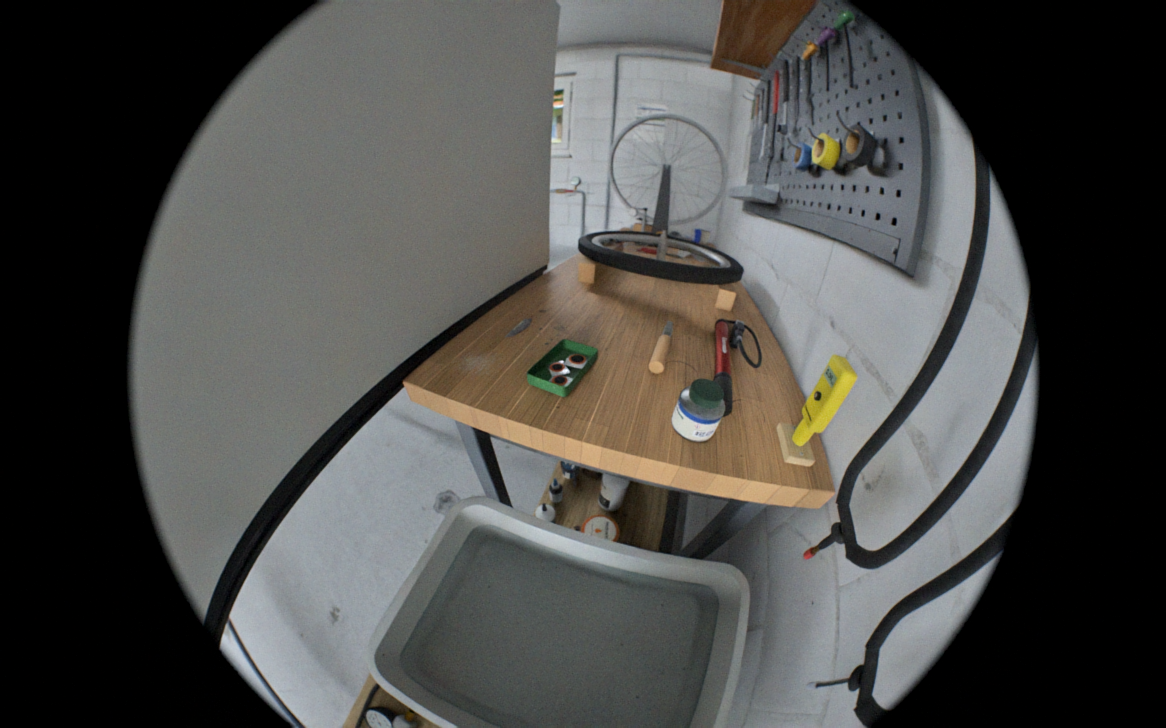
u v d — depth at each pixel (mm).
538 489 1154
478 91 305
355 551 757
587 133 1413
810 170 323
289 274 171
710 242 1616
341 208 207
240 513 109
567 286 659
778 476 249
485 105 340
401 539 867
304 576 553
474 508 388
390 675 148
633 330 493
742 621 235
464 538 385
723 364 375
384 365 350
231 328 111
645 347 448
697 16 463
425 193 324
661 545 956
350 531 821
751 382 386
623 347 444
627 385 368
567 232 1890
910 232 117
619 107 1245
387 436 1290
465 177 389
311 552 661
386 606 619
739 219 983
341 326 263
